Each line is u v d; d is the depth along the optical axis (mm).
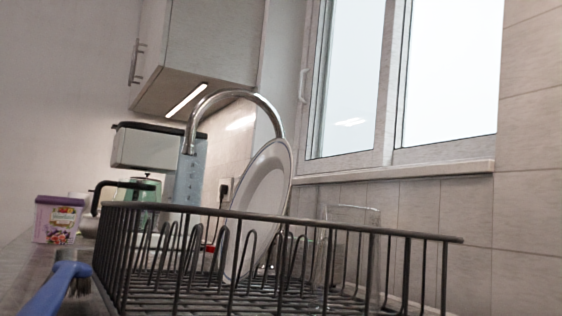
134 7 2381
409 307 742
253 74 1665
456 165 717
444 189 743
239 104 1791
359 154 1265
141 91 1906
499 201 648
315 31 1639
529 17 654
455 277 698
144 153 1298
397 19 1223
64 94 2219
